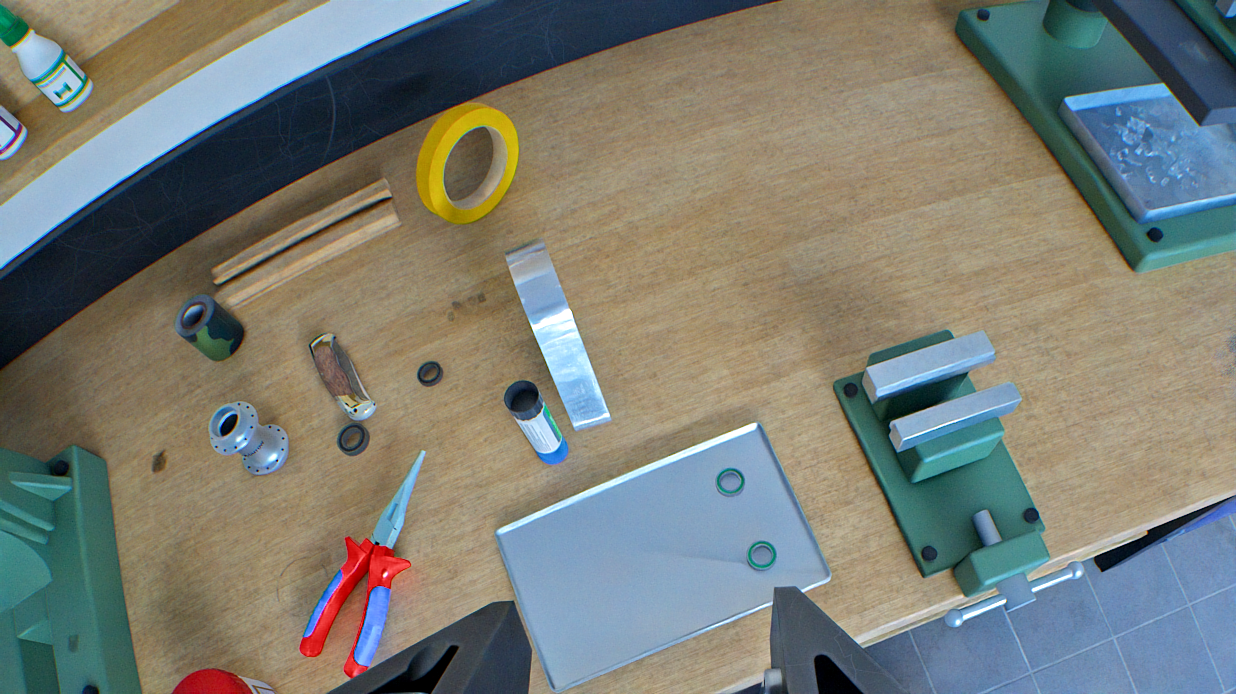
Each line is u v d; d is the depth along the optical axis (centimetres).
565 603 56.3
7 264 56.6
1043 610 141.8
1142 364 55.0
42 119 40.9
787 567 55.3
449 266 61.1
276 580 59.0
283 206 64.1
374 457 59.4
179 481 61.1
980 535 51.8
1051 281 56.4
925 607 54.3
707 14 62.0
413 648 11.5
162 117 51.9
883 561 54.9
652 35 63.0
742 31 62.2
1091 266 56.3
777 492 56.0
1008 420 55.4
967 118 59.0
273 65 52.6
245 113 54.6
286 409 60.9
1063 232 56.9
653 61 62.5
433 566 57.8
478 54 58.6
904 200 58.4
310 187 64.1
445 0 53.5
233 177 60.2
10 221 52.4
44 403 64.4
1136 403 54.7
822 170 59.3
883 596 54.6
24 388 65.1
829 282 57.9
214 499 60.5
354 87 56.8
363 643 55.6
